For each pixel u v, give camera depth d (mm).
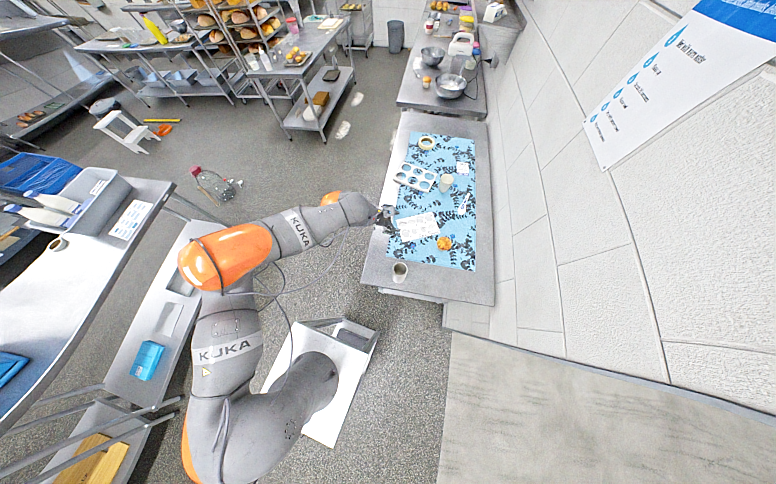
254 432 306
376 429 1297
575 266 447
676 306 240
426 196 998
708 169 224
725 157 210
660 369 243
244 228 375
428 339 1533
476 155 1115
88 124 2848
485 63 1464
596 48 430
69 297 792
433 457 1224
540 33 699
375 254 878
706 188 224
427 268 851
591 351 364
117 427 1058
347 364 709
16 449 1189
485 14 858
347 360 715
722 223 206
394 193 1008
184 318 1356
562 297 471
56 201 836
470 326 1020
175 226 1960
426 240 902
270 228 414
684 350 222
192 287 1429
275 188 2134
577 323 412
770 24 200
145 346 1224
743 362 178
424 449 1245
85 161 2455
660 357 246
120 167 2367
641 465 1132
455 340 1527
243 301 408
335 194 568
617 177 365
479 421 1305
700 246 224
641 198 313
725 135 213
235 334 344
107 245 906
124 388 1152
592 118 437
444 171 1064
